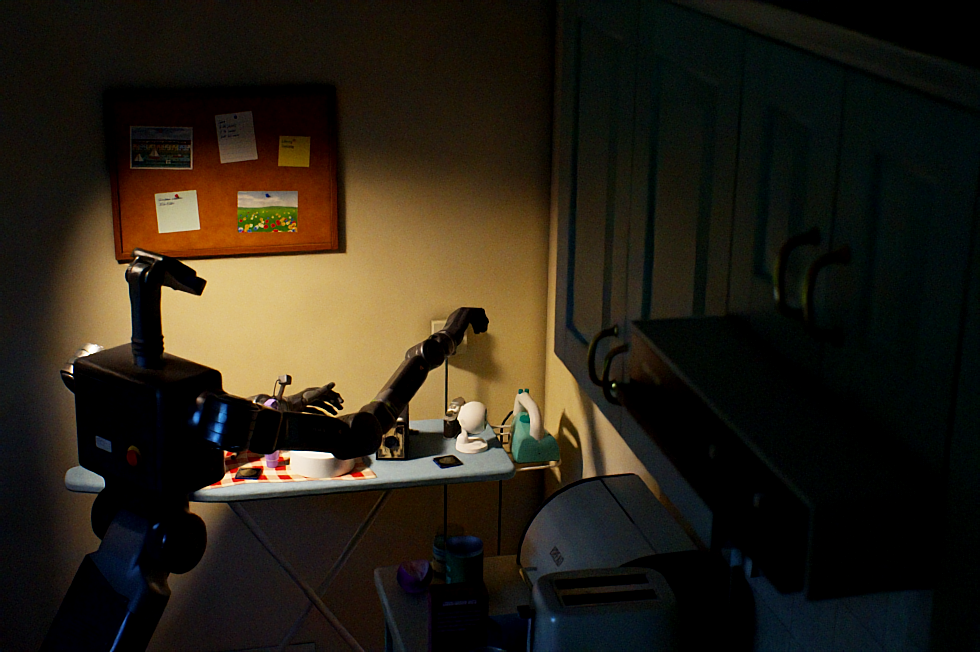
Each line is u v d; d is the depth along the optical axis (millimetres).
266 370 3922
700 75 1997
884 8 1677
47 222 3681
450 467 3691
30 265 3704
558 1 3765
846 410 1624
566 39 2591
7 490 3867
